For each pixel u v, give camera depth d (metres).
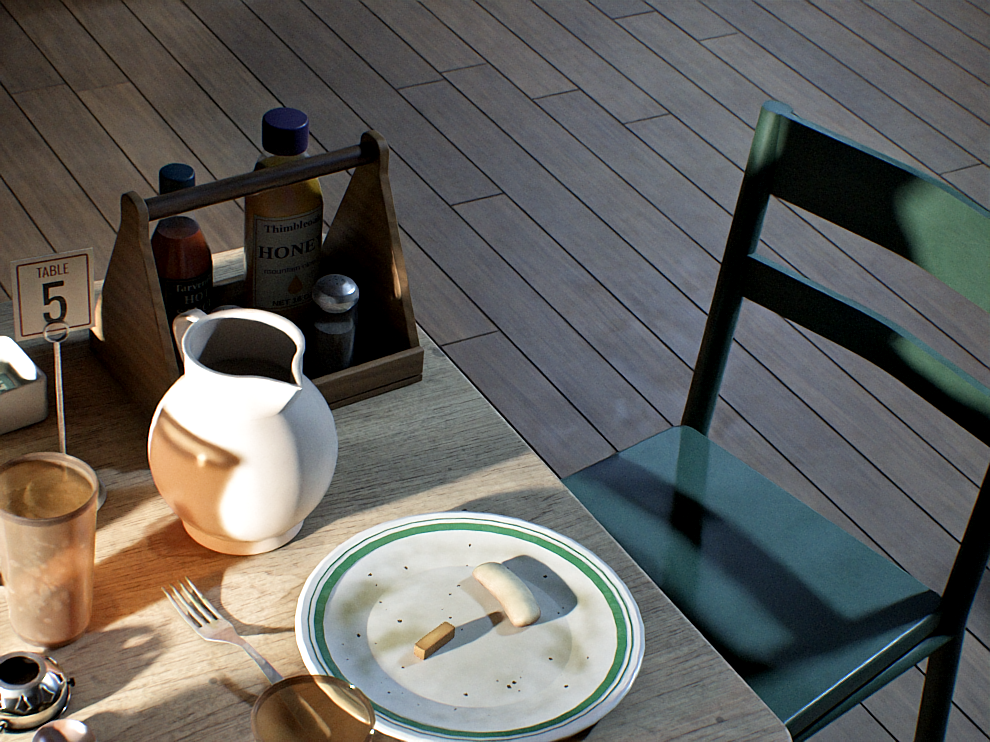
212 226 3.337
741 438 2.984
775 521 2.107
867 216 2.019
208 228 3.331
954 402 1.991
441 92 3.768
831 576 2.044
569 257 3.345
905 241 1.999
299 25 3.942
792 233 3.460
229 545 1.557
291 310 1.782
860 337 2.068
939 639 2.037
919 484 2.928
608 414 3.006
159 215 1.606
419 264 3.293
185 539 1.574
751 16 4.128
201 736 1.411
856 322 2.063
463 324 3.166
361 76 3.794
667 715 1.462
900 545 2.815
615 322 3.202
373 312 1.784
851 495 2.896
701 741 1.444
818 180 2.041
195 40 3.858
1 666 1.442
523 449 1.698
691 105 3.802
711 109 3.795
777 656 1.944
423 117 3.691
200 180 3.451
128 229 1.609
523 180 3.533
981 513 1.977
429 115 3.694
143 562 1.550
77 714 1.418
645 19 4.079
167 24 3.903
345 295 1.695
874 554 2.076
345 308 1.699
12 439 1.657
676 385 3.079
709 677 1.496
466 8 4.057
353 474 1.655
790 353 3.170
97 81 3.701
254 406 1.485
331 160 1.680
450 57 3.882
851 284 3.345
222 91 3.706
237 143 3.560
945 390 1.996
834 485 2.911
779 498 2.138
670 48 3.984
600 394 3.045
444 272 3.283
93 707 1.425
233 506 1.502
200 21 3.923
